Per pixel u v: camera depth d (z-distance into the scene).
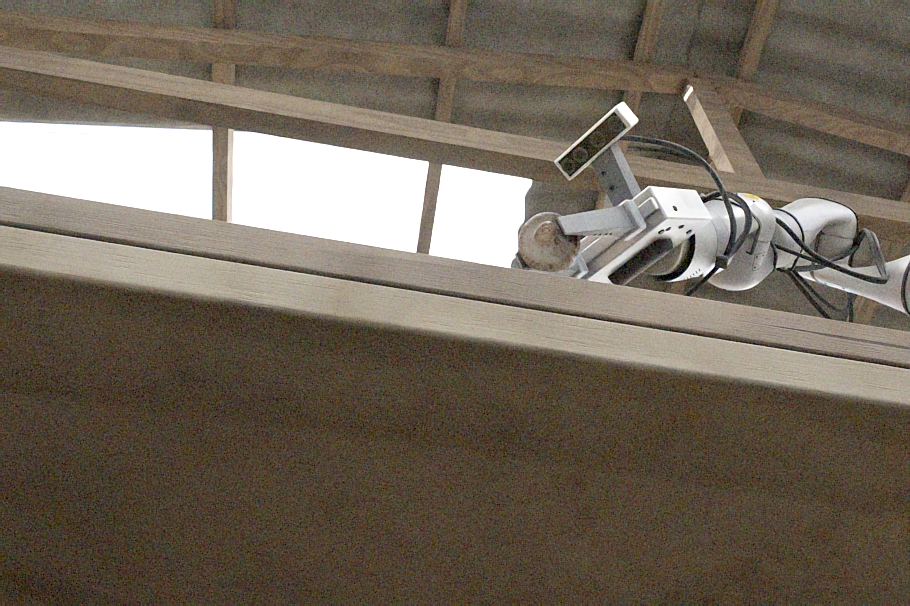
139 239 0.419
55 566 0.476
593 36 3.398
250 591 0.485
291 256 0.430
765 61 3.473
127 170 3.087
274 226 3.416
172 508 0.453
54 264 0.390
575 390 0.411
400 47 3.007
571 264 0.655
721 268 0.813
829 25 3.324
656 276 0.814
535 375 0.407
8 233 0.404
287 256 0.429
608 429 0.423
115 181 3.117
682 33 3.478
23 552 0.471
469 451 0.431
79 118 2.942
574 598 0.484
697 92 3.173
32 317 0.394
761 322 0.456
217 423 0.424
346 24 3.068
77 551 0.470
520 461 0.434
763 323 0.456
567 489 0.443
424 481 0.441
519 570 0.473
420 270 0.440
